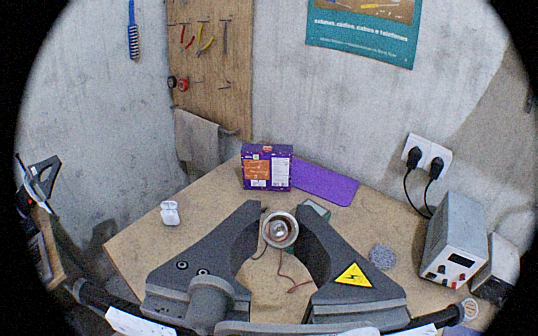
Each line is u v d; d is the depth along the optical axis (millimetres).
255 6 628
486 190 452
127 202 1100
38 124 549
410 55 453
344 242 114
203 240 104
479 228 373
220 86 864
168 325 64
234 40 720
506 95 330
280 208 611
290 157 590
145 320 62
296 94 708
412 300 386
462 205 435
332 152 728
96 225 948
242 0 622
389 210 613
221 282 69
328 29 544
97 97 770
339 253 105
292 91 711
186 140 1100
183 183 1430
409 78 484
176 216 521
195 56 871
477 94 385
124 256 439
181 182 1412
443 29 370
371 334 51
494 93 352
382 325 67
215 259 93
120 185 1032
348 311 73
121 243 466
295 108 735
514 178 379
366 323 56
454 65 395
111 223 1035
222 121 952
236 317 69
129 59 830
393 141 588
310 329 54
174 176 1345
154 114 1075
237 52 738
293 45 630
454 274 367
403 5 398
